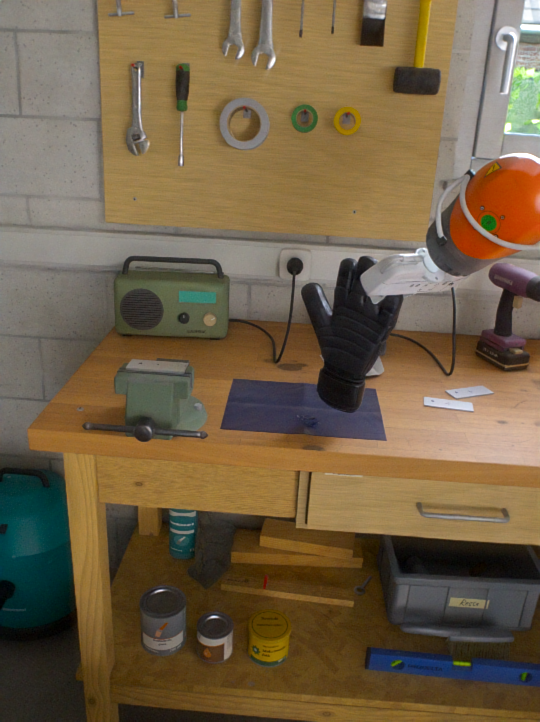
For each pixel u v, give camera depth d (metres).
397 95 1.545
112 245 1.717
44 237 1.720
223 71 1.549
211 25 1.513
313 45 1.516
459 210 0.914
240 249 1.700
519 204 0.844
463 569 1.903
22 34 1.577
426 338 1.740
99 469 1.294
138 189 1.666
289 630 1.550
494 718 1.473
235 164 1.628
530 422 1.306
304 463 1.173
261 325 1.771
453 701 1.481
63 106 1.635
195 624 1.665
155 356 1.531
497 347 1.563
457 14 1.504
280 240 1.720
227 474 1.279
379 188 1.628
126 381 1.089
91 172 1.693
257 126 1.591
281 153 1.612
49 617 1.807
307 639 1.637
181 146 1.563
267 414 1.281
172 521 1.852
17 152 1.685
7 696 1.686
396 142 1.585
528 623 1.680
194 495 1.302
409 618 1.682
